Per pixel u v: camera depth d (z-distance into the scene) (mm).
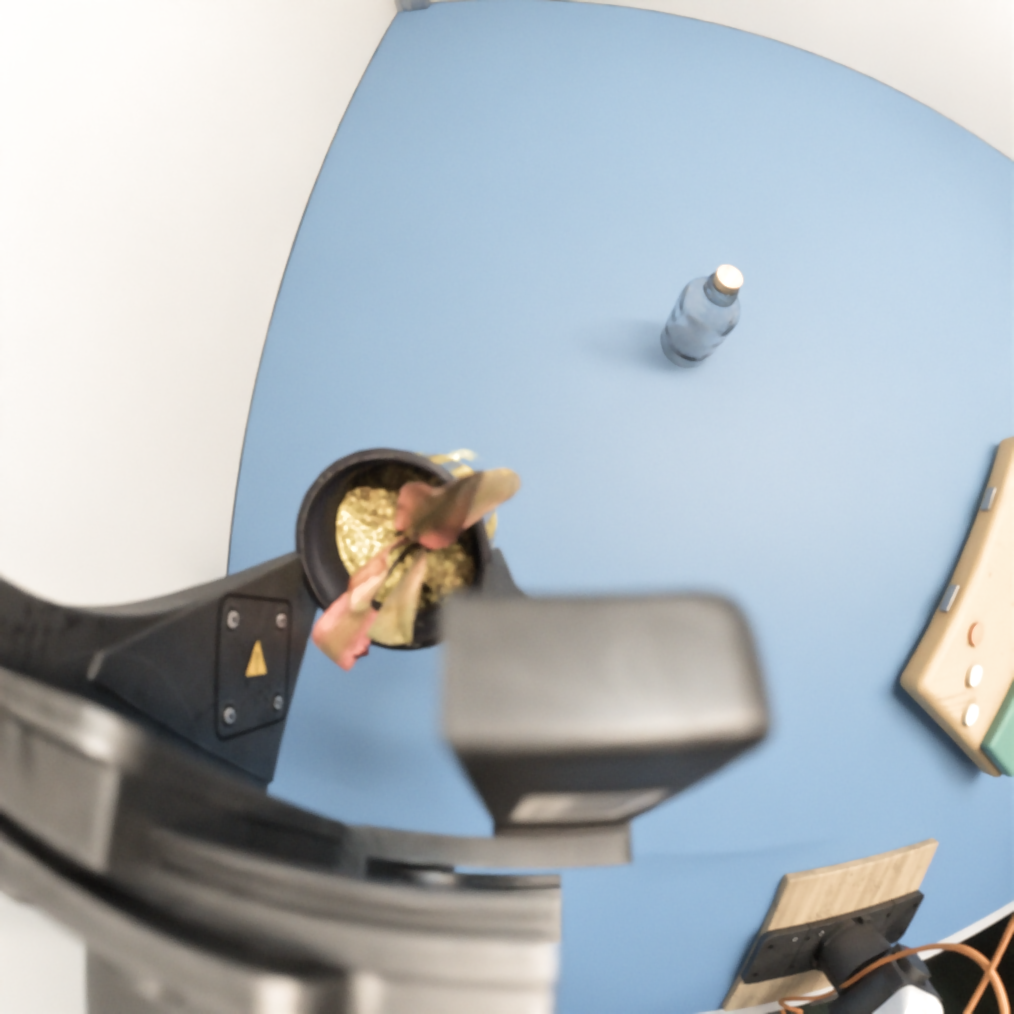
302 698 331
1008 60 184
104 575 212
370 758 324
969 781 284
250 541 344
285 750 328
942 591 308
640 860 305
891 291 334
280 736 114
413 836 61
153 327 230
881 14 251
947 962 775
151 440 246
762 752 308
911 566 313
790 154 352
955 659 265
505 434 340
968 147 346
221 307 293
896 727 300
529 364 344
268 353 358
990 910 249
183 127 195
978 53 211
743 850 300
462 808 317
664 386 337
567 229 353
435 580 137
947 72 277
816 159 351
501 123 369
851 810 295
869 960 201
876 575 315
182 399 271
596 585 328
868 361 330
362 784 323
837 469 324
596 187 356
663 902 299
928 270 334
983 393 320
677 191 353
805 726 308
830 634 313
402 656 330
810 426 329
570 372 342
